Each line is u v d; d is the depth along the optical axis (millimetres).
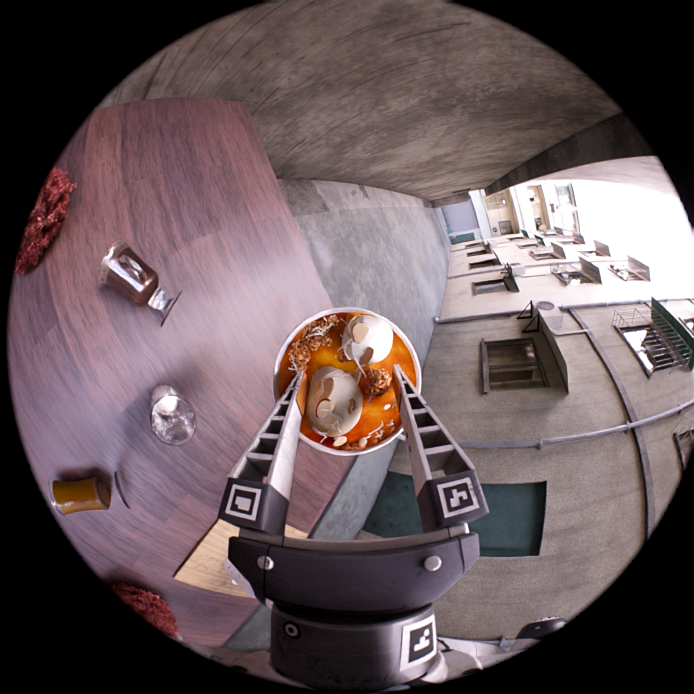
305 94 440
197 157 247
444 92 520
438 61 251
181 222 260
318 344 161
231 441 333
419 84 460
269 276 452
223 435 322
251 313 409
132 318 198
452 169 2722
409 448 101
